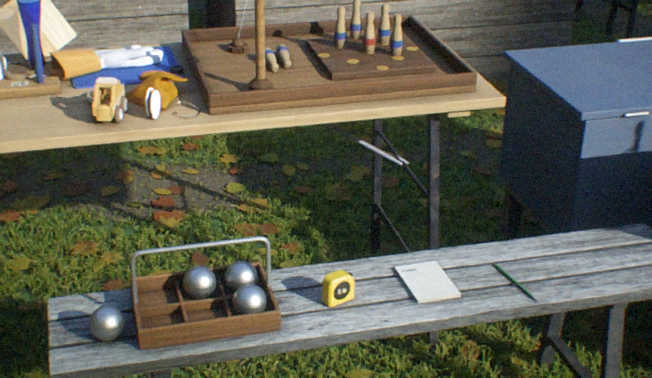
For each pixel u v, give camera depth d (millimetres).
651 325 2945
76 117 2342
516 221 3349
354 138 2764
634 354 2816
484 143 4083
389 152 3964
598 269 2371
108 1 4051
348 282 2208
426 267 2351
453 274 2341
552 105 2901
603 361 2372
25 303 2958
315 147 4029
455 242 3363
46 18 2602
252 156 3944
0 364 2734
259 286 2261
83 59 2561
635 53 3151
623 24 5534
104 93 2353
